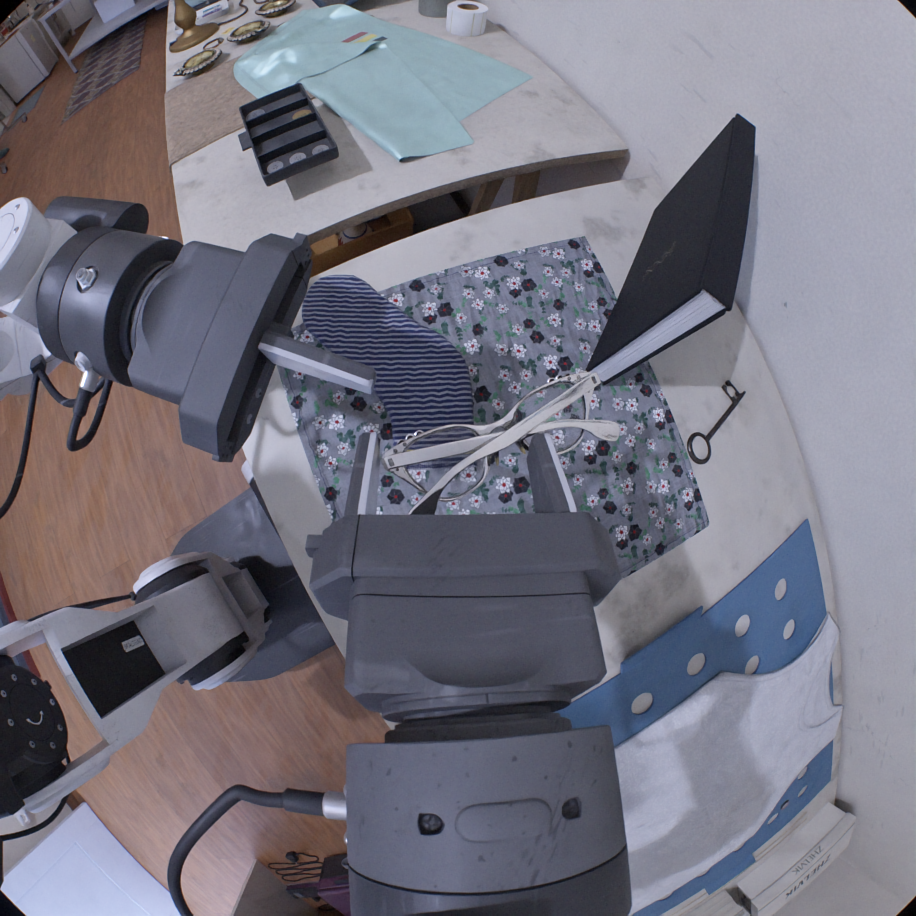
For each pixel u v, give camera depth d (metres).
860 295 0.283
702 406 0.449
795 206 0.308
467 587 0.130
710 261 0.223
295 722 1.054
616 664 0.411
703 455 0.443
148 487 1.072
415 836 0.067
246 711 1.039
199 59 0.419
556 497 0.171
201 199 0.412
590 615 0.125
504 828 0.065
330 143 0.387
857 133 0.171
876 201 0.201
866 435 0.347
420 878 0.059
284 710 1.054
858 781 0.375
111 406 1.076
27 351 0.178
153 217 1.143
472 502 0.411
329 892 0.770
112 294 0.136
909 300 0.220
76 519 1.024
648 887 0.371
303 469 0.399
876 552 0.366
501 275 0.437
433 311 0.424
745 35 0.196
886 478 0.329
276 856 0.967
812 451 0.454
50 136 1.100
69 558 1.006
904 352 0.252
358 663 0.110
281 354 0.181
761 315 0.452
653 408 0.440
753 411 0.458
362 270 0.423
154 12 1.267
